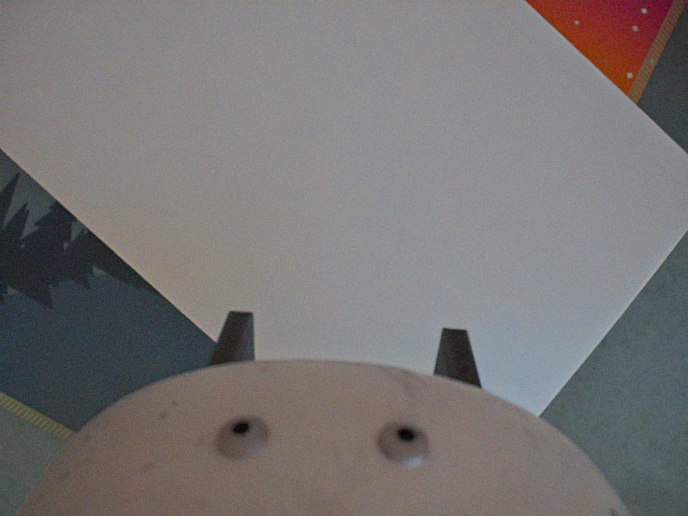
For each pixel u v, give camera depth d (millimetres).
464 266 142
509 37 147
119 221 136
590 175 146
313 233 139
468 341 87
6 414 162
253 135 139
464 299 142
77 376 162
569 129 147
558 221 145
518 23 147
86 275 163
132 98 137
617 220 146
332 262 139
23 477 162
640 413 173
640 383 173
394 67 143
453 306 141
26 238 162
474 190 143
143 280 164
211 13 140
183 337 164
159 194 137
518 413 59
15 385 161
